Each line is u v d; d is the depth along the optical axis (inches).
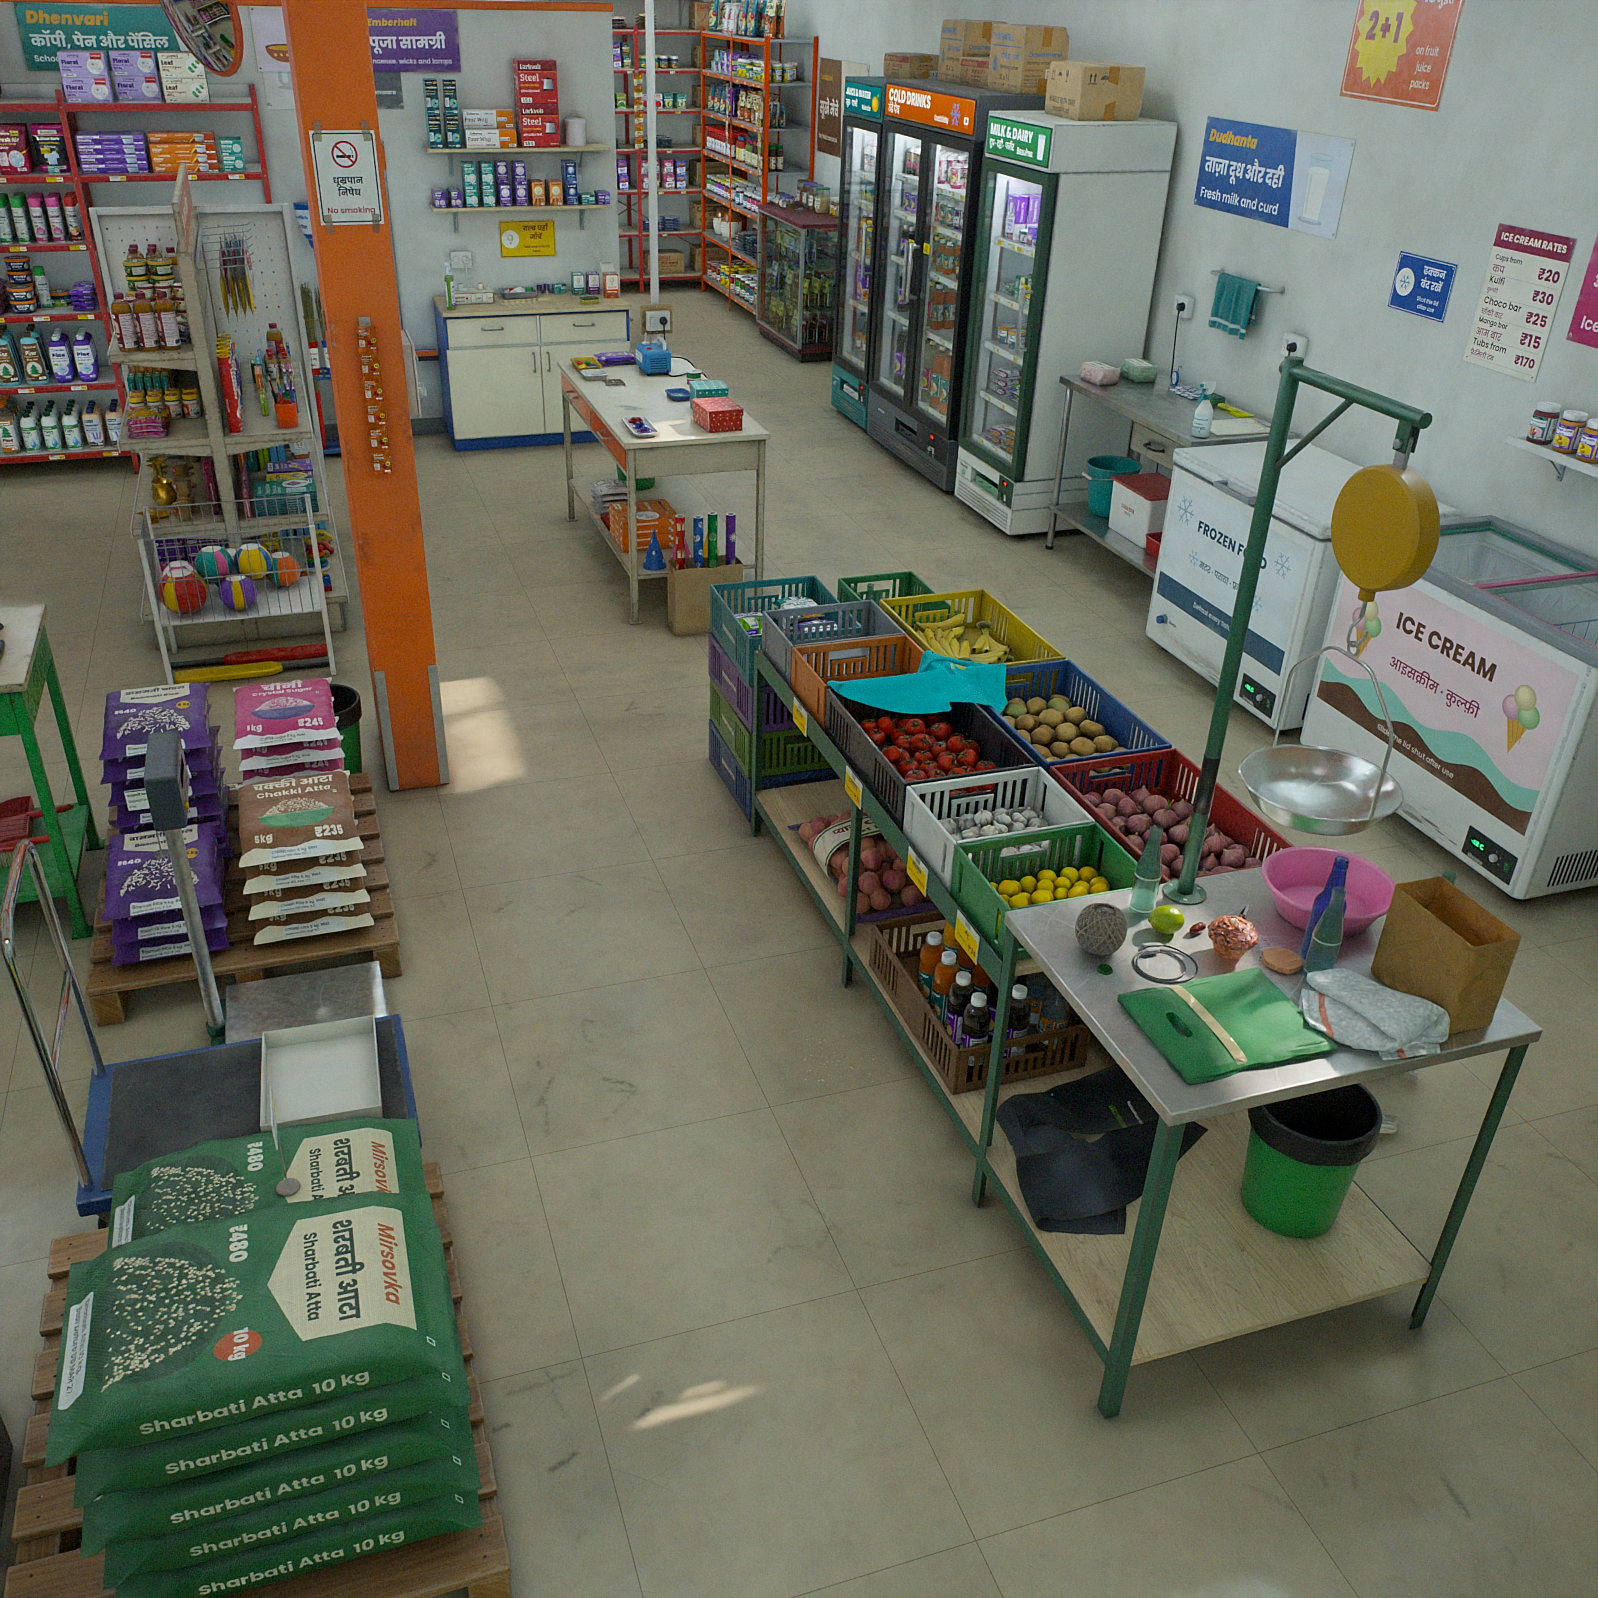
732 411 232.30
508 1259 123.27
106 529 277.80
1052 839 127.08
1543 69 181.18
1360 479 89.25
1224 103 241.18
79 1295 90.33
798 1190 130.99
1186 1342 109.68
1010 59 270.11
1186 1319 111.57
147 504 229.66
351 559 266.72
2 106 268.64
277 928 152.97
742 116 434.45
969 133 271.81
